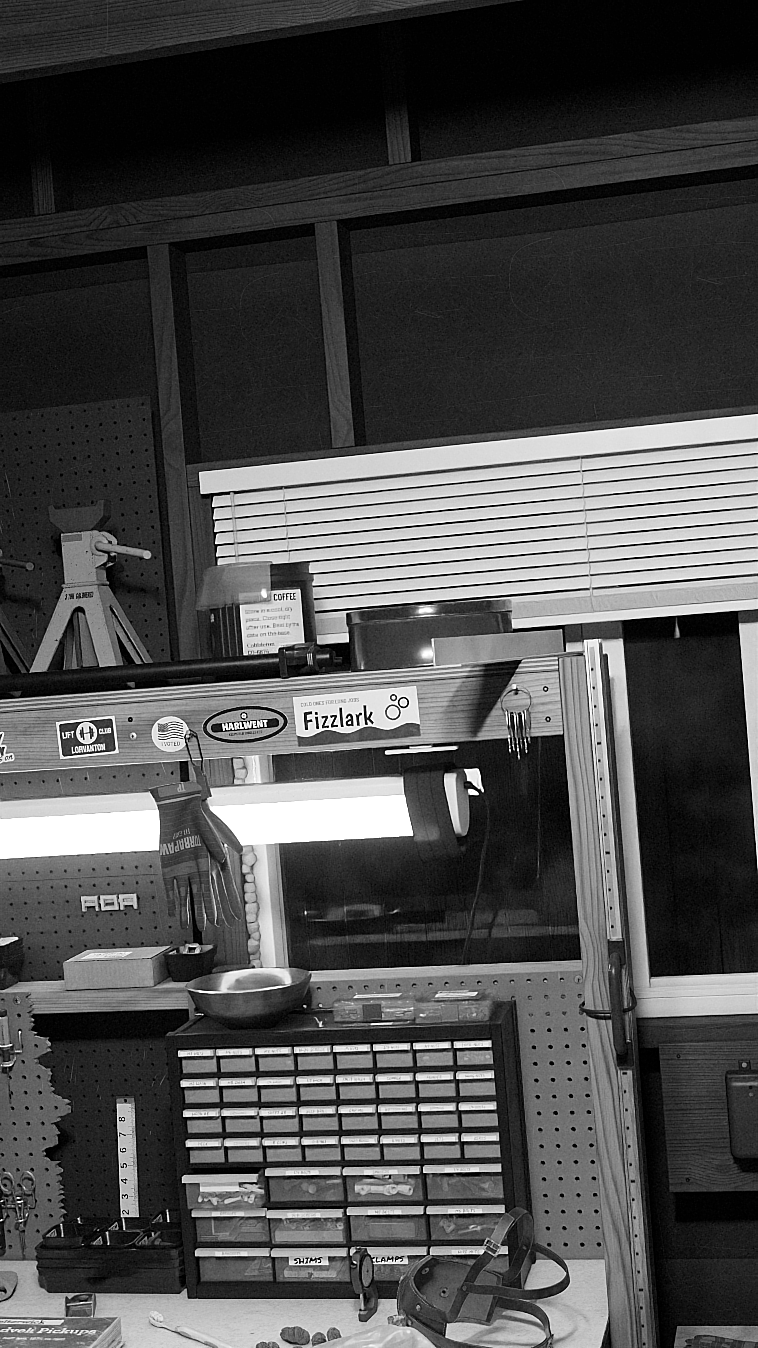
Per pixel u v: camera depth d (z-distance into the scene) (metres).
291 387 3.029
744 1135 2.738
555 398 2.933
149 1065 3.017
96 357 3.103
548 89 2.921
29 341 3.129
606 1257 2.512
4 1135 2.950
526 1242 2.463
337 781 2.678
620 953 2.481
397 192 2.890
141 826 2.737
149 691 2.634
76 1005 2.922
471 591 2.868
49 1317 2.591
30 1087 2.937
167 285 2.978
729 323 2.869
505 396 2.951
